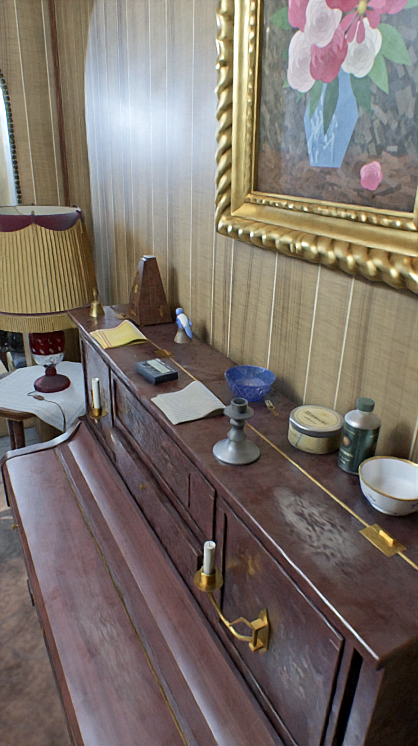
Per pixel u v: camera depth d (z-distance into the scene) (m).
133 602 1.217
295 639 0.767
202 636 1.066
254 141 1.109
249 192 1.159
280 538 0.734
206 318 1.518
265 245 1.073
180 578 1.195
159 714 0.984
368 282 0.910
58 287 2.059
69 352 3.115
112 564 1.330
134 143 1.787
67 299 2.095
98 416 1.513
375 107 0.813
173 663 1.073
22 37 2.404
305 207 0.983
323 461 0.923
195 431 1.010
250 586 0.876
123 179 1.950
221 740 0.928
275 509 0.794
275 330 1.202
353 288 0.947
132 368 1.294
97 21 1.908
